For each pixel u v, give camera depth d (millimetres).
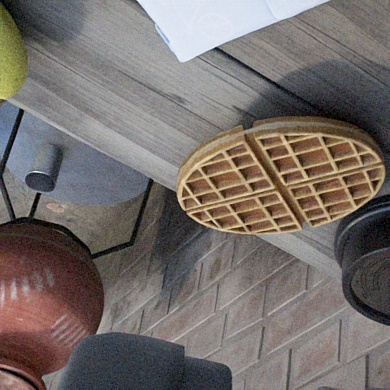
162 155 845
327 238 897
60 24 746
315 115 776
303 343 1416
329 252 913
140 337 62
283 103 772
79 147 2055
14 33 719
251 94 770
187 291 1903
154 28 733
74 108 817
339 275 939
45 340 1687
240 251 1771
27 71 734
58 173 2041
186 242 2044
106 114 816
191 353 1745
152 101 795
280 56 734
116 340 61
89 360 58
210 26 709
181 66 759
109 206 2540
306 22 705
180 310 1894
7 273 1672
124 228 2480
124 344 60
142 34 740
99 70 777
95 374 57
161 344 61
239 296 1686
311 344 1391
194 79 768
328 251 912
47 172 2003
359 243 837
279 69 745
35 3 734
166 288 2020
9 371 1684
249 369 1525
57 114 826
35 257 1692
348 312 1349
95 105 810
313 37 715
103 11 729
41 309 1668
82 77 787
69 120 830
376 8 685
